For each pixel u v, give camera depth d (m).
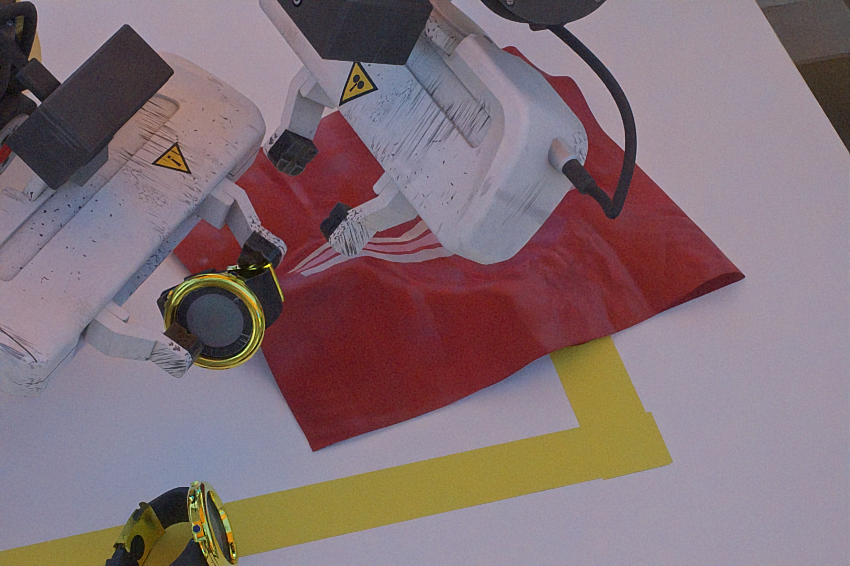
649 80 1.337
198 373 1.176
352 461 1.130
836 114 2.264
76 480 1.126
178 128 1.080
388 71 0.988
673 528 1.093
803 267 1.220
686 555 1.081
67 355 1.009
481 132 0.949
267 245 1.068
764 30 1.368
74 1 1.410
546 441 1.135
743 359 1.172
